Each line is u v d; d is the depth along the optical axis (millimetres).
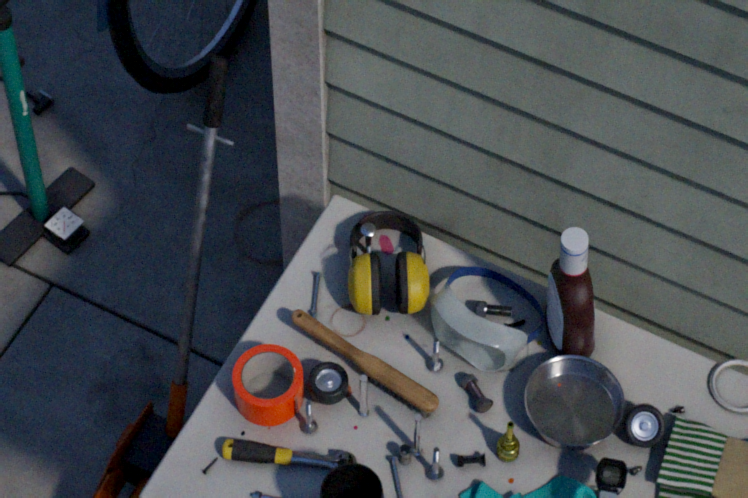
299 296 2922
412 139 2957
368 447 2760
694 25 2494
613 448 2766
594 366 2812
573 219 2894
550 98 2730
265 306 2910
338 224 3009
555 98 2725
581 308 2750
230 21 4214
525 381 2834
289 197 3206
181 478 2724
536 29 2646
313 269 2954
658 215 2786
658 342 2881
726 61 2504
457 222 3043
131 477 3498
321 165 3097
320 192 3152
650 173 2744
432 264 2964
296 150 3102
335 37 2883
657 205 2775
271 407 2742
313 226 3008
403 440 2769
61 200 3954
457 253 2978
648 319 2987
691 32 2503
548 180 2869
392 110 2939
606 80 2641
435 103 2866
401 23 2781
